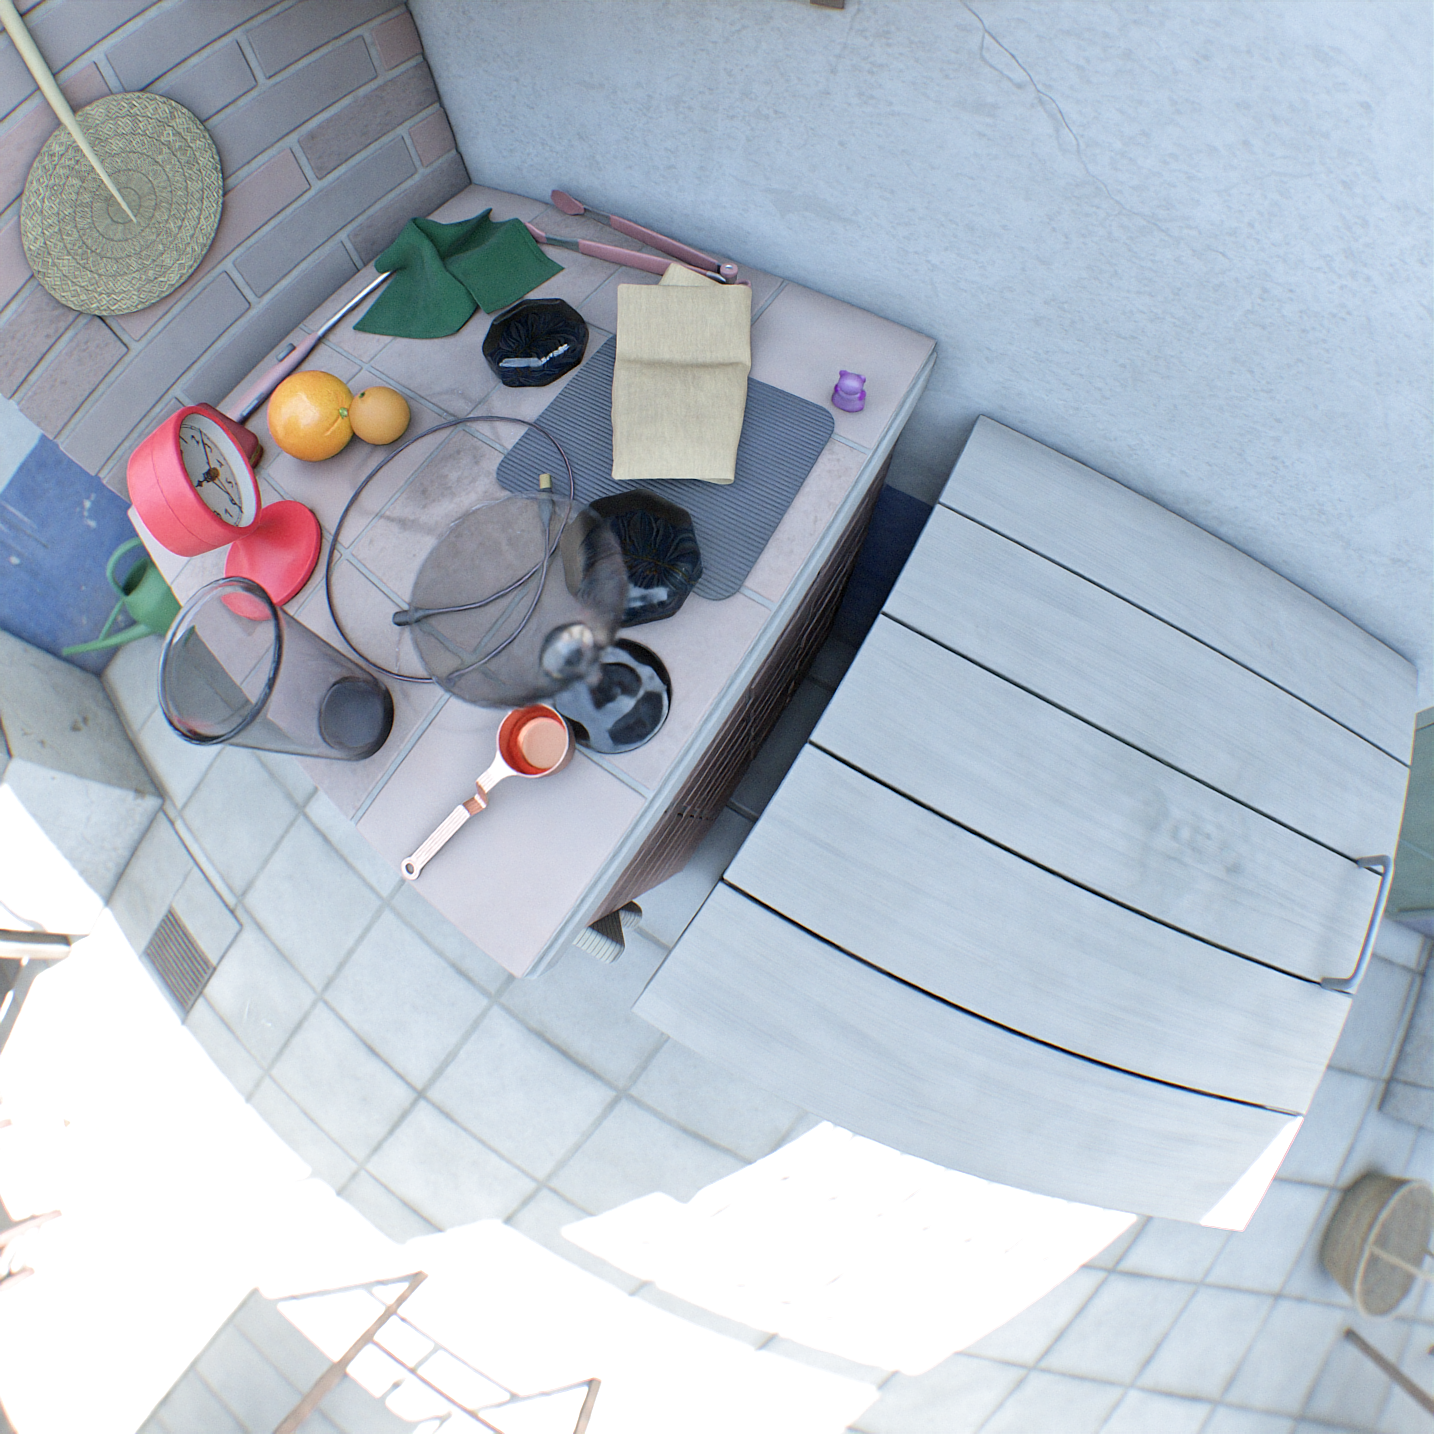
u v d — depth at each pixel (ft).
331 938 3.127
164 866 3.232
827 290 1.767
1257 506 1.357
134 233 1.185
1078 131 0.992
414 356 1.739
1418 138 0.506
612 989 3.034
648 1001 1.055
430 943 3.157
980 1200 2.078
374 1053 2.724
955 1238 1.930
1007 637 1.415
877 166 1.340
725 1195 2.279
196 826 3.458
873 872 1.173
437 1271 1.779
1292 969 0.871
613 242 1.946
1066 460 1.660
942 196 1.306
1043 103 0.990
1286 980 0.861
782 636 1.820
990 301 1.462
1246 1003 0.862
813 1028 1.009
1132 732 1.265
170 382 1.537
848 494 1.447
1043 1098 0.856
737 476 1.442
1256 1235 1.283
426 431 1.567
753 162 1.529
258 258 1.638
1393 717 1.140
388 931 3.183
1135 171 0.979
